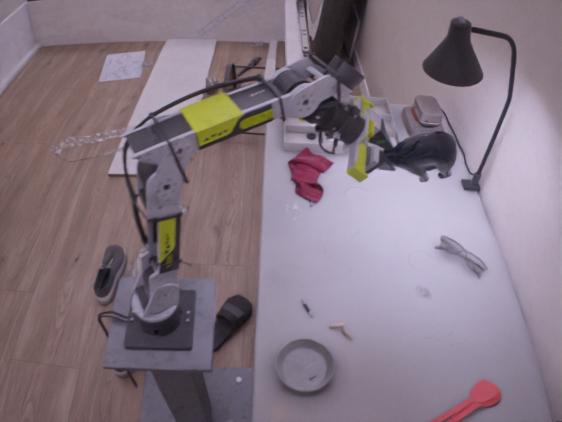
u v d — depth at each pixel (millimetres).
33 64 3120
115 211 2089
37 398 1432
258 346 858
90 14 3171
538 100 912
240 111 633
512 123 1039
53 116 2625
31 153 2370
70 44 3350
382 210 1130
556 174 849
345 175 1215
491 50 1134
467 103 1313
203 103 652
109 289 1708
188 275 1858
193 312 933
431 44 1621
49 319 1664
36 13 3123
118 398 1470
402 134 1364
